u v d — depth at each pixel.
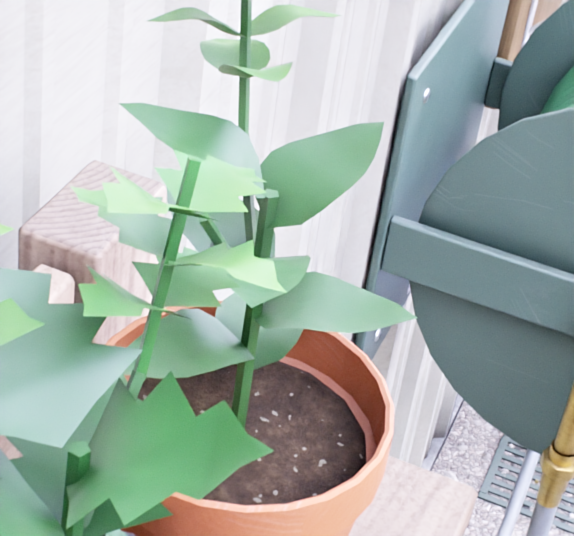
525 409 1.387
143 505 0.318
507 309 1.306
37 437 0.334
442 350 1.389
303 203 0.441
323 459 0.493
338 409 0.514
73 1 0.611
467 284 1.309
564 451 1.296
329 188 0.442
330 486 0.482
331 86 1.003
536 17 1.897
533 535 1.367
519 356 1.357
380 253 1.324
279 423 0.506
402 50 1.201
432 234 1.296
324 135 0.460
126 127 0.701
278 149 0.455
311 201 0.440
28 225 0.553
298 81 0.976
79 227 0.556
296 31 0.944
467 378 1.395
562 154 1.227
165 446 0.338
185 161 0.353
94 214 0.564
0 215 0.611
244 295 0.405
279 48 0.903
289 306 0.463
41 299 0.350
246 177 0.357
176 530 0.453
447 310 1.361
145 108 0.424
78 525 0.353
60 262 0.551
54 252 0.550
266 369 0.528
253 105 0.906
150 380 0.514
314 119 0.998
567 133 1.215
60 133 0.642
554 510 1.345
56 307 0.349
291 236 1.057
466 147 1.617
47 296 0.350
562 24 1.527
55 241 0.549
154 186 0.586
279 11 0.455
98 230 0.556
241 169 0.364
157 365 0.449
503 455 2.595
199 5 0.716
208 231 0.421
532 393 1.374
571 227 1.261
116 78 0.673
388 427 0.483
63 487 0.364
